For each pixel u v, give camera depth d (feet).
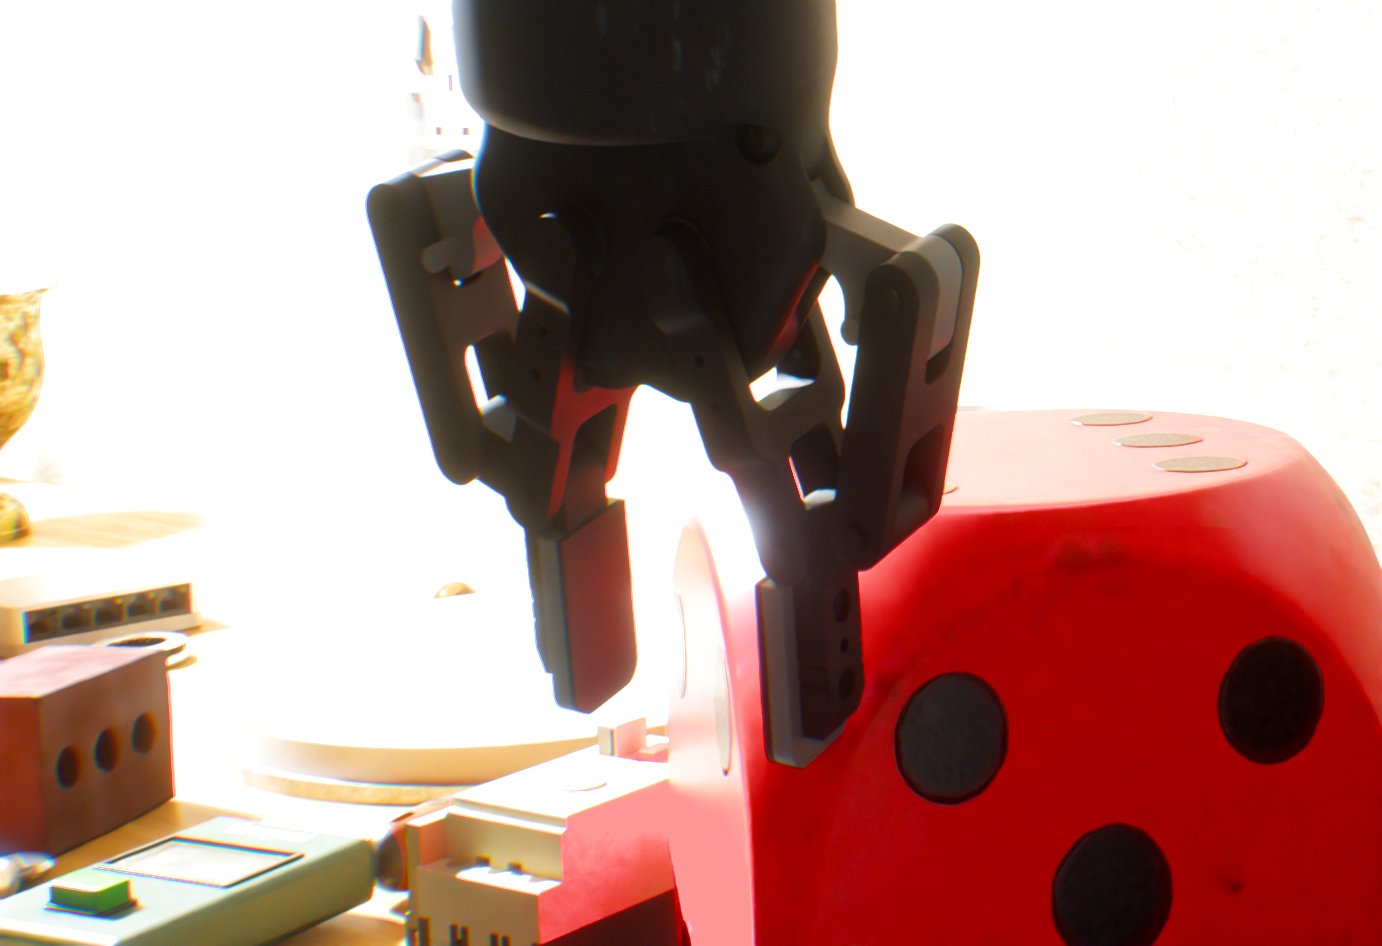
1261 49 3.866
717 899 2.108
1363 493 3.815
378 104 5.027
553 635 1.920
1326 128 3.810
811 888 1.925
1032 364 4.151
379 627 3.910
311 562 4.781
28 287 5.172
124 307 5.551
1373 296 3.783
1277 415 3.892
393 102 5.001
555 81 1.681
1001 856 1.970
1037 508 2.000
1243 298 3.913
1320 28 3.805
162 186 5.444
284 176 5.208
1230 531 2.042
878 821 1.937
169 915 2.665
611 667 1.961
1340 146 3.799
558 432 1.855
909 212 4.277
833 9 1.788
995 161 4.167
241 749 3.450
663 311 1.768
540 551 1.905
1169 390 4.002
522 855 2.345
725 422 1.781
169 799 3.351
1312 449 3.860
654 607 4.001
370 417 5.104
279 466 5.280
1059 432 2.319
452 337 1.892
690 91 1.689
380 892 2.998
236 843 2.879
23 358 5.002
